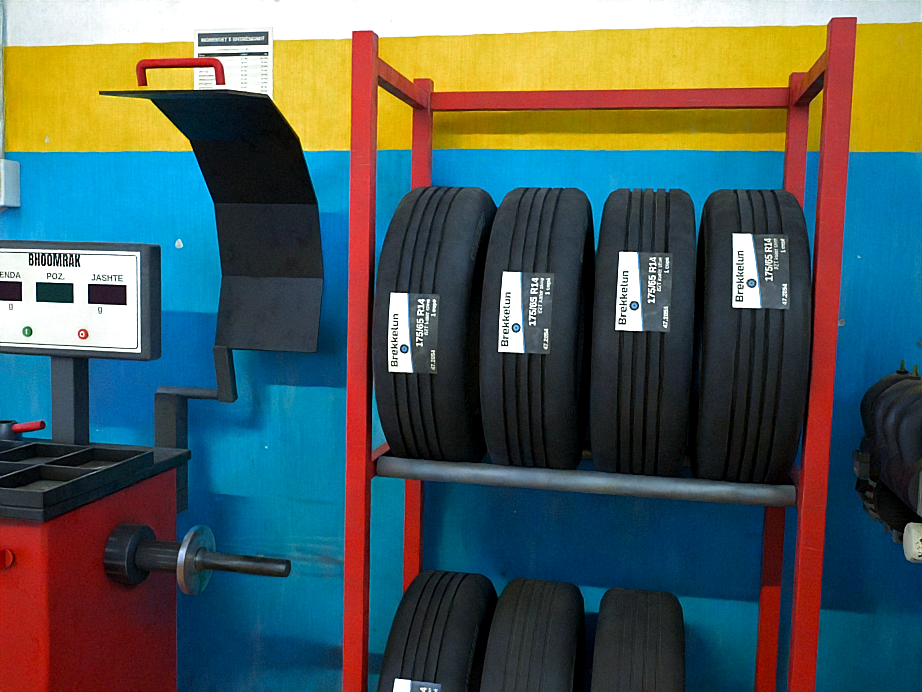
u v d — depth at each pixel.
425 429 1.718
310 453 2.335
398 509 2.299
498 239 1.659
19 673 1.697
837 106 1.510
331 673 2.374
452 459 1.776
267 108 1.846
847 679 2.108
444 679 1.747
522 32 2.137
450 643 1.791
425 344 1.635
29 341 2.077
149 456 1.963
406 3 2.188
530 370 1.611
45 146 2.417
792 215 1.602
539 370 1.601
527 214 1.689
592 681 1.739
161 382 2.405
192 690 2.463
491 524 2.252
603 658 1.738
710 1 2.047
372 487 2.308
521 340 1.599
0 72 2.399
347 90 2.236
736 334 1.532
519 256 1.630
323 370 2.309
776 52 2.027
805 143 1.935
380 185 2.239
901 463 1.420
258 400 2.353
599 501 2.192
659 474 1.698
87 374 2.137
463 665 1.775
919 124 1.980
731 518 2.132
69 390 2.090
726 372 1.534
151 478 2.014
